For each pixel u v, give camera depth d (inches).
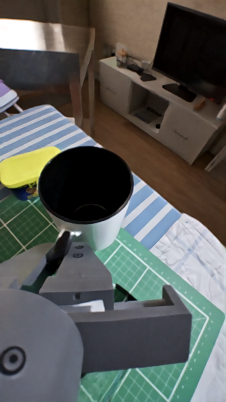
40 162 9.26
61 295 2.77
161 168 60.18
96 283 3.00
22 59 22.13
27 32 32.43
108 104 76.48
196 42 42.96
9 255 8.45
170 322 2.49
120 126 70.43
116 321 2.42
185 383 6.46
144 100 72.18
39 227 9.37
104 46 72.27
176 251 9.48
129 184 5.88
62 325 2.12
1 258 8.34
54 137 13.39
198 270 9.04
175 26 44.12
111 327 2.42
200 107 48.18
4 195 10.35
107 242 7.70
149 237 9.81
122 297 7.96
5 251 8.53
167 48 49.08
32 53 21.51
